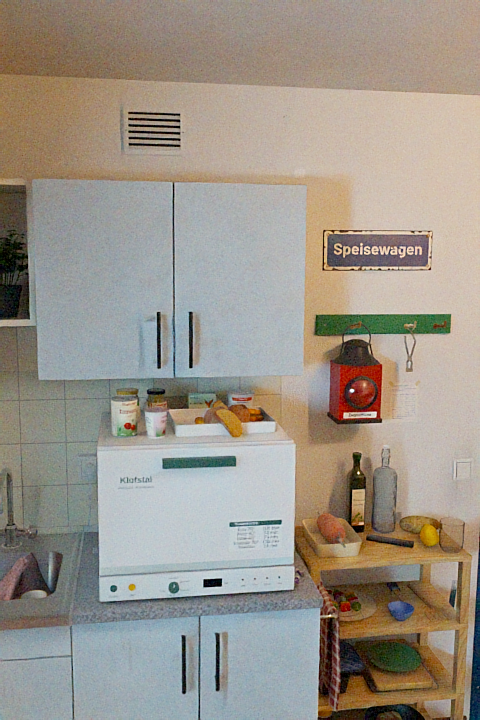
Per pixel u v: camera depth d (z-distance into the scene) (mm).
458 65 2122
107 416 2316
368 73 2222
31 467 2442
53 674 1958
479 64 2110
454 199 2546
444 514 2710
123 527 1950
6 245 2185
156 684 2008
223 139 2396
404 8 1642
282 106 2410
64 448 2450
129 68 2183
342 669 2428
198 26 1780
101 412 2452
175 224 2096
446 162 2523
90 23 1763
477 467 2704
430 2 1602
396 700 2400
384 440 2632
